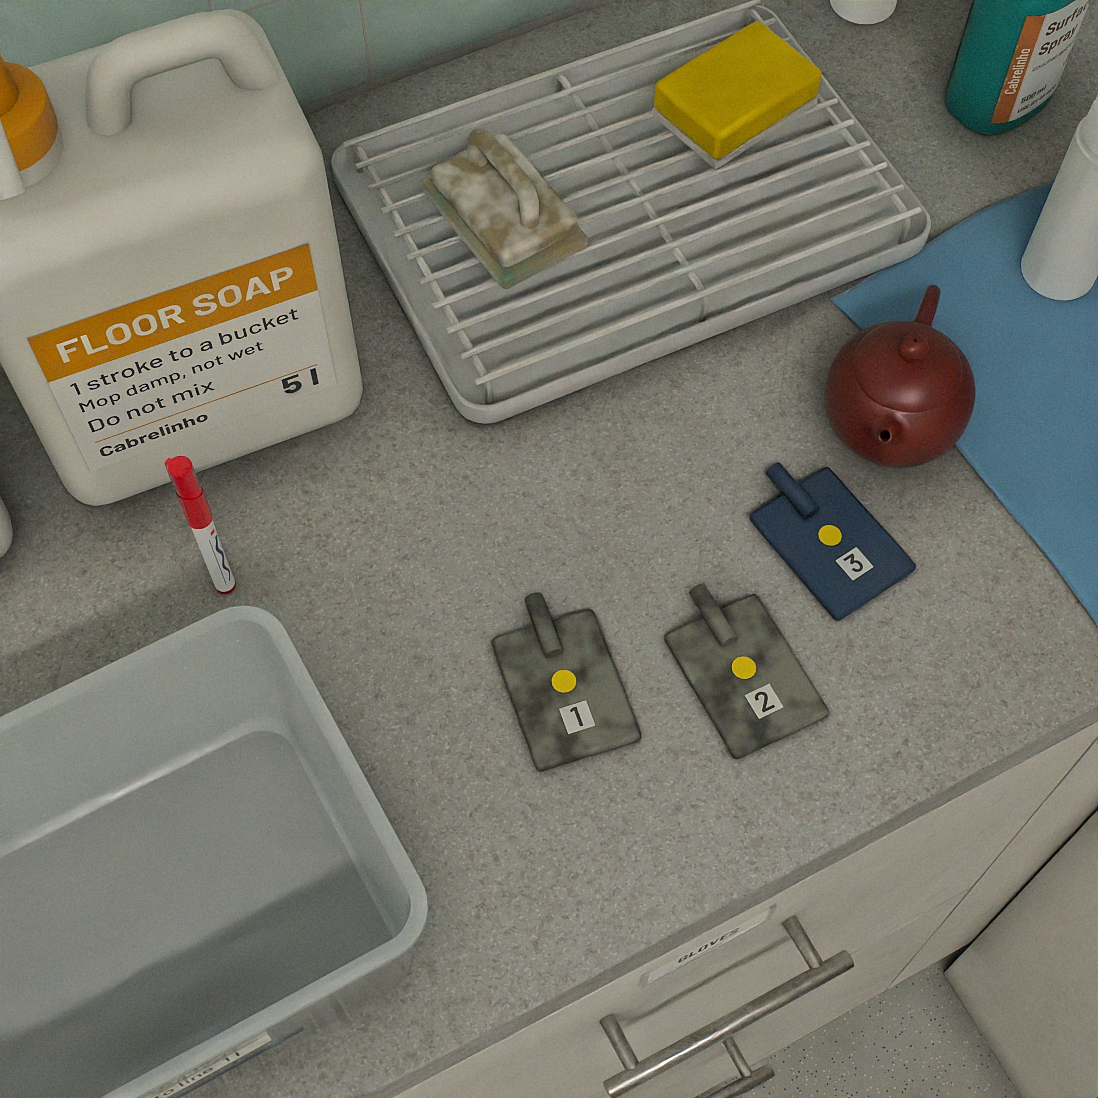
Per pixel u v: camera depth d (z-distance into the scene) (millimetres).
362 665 913
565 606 932
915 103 1122
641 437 987
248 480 970
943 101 1123
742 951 990
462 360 1007
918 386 923
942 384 926
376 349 1017
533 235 979
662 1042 1144
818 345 1021
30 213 756
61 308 787
